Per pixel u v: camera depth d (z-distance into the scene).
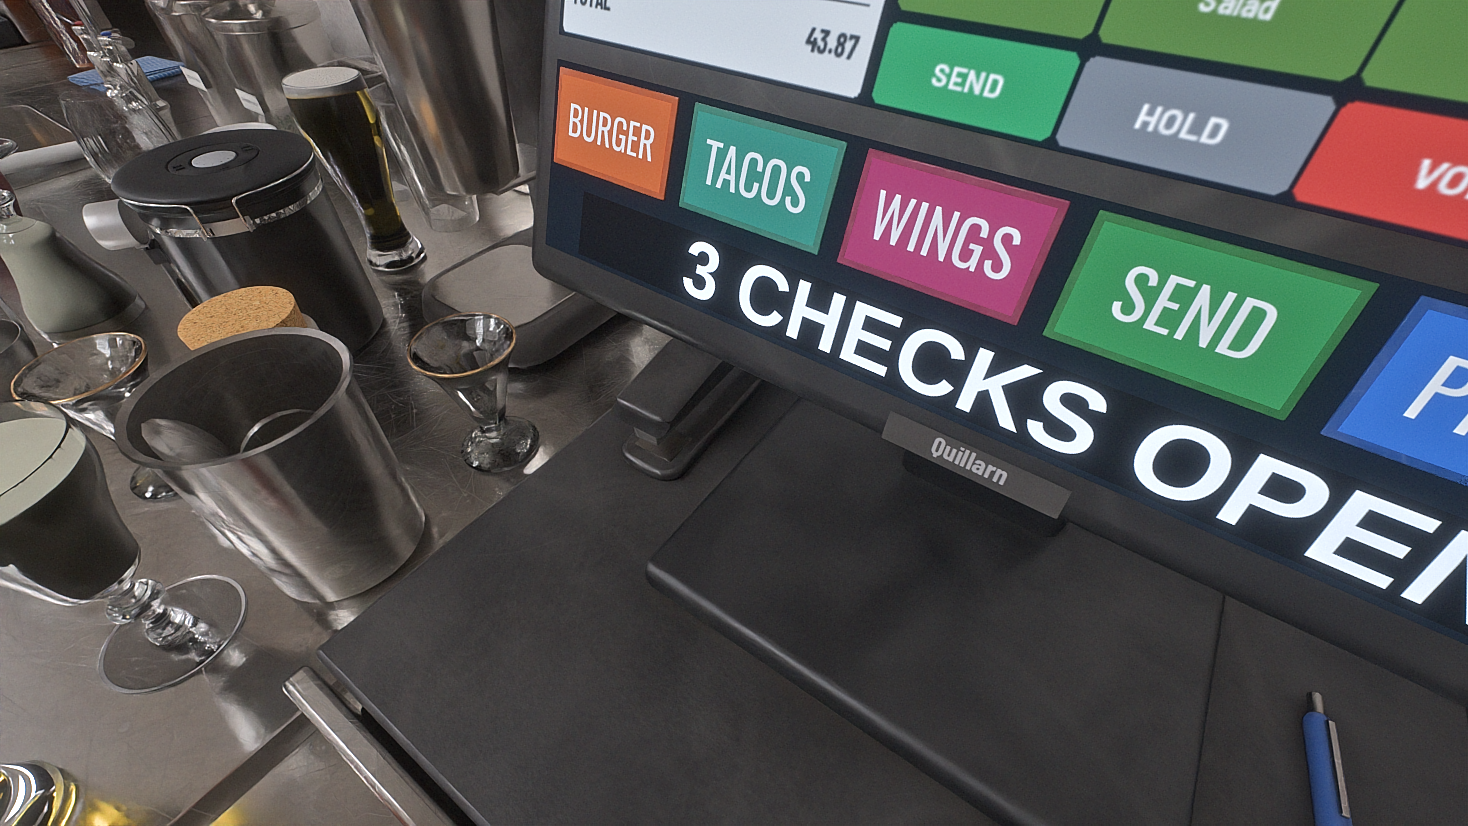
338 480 0.347
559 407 0.531
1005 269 0.150
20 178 0.833
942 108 0.148
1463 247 0.110
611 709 0.251
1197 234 0.129
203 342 0.393
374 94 0.886
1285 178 0.120
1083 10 0.129
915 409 0.174
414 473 0.478
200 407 0.362
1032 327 0.151
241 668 0.370
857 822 0.224
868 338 0.175
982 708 0.235
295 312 0.423
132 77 0.974
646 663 0.265
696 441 0.345
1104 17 0.127
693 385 0.317
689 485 0.333
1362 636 0.134
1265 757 0.241
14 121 1.034
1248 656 0.269
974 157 0.148
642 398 0.310
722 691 0.257
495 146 0.478
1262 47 0.116
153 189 0.442
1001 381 0.159
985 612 0.263
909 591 0.270
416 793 0.231
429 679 0.259
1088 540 0.290
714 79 0.178
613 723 0.247
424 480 0.473
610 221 0.212
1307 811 0.228
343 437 0.342
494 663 0.264
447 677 0.259
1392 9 0.106
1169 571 0.278
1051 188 0.141
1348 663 0.268
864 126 0.159
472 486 0.470
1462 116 0.106
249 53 0.719
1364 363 0.121
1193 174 0.127
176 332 0.599
